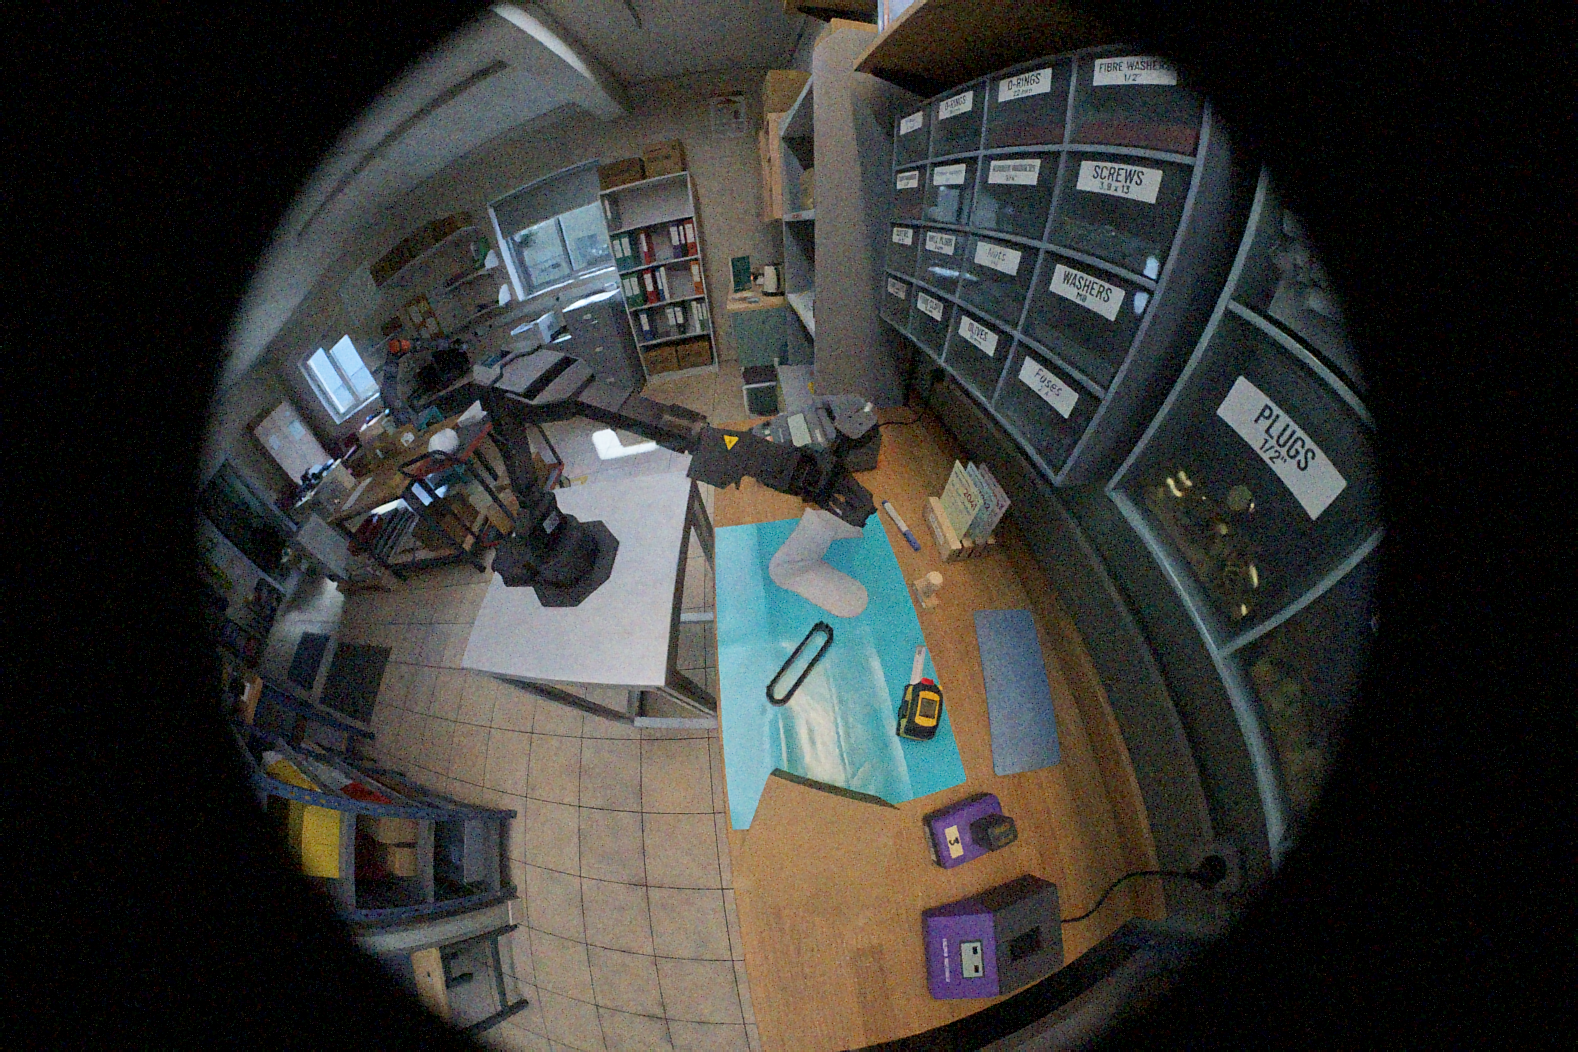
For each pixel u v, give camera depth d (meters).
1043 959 0.123
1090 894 0.188
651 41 0.600
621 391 0.306
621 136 1.399
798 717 0.425
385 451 1.187
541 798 0.892
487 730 1.037
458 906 0.344
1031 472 0.488
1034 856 0.255
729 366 3.196
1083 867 0.220
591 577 0.543
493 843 0.645
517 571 0.519
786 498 0.699
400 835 0.335
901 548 0.606
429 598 1.487
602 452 2.338
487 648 0.451
